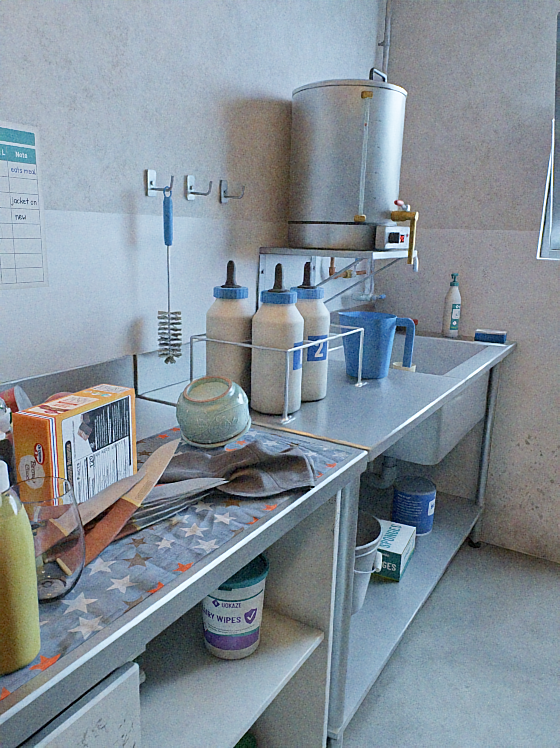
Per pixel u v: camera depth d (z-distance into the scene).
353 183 1.637
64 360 1.241
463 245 2.355
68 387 1.238
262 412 1.300
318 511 1.136
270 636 1.164
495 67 2.177
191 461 0.991
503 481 2.447
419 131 2.363
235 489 0.909
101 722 0.611
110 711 0.621
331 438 1.158
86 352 1.288
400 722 1.586
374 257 1.610
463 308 2.401
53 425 0.753
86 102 1.192
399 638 1.633
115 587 0.658
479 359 1.947
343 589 1.246
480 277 2.344
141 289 1.400
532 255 2.229
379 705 1.641
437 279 2.435
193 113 1.462
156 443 1.101
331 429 1.211
